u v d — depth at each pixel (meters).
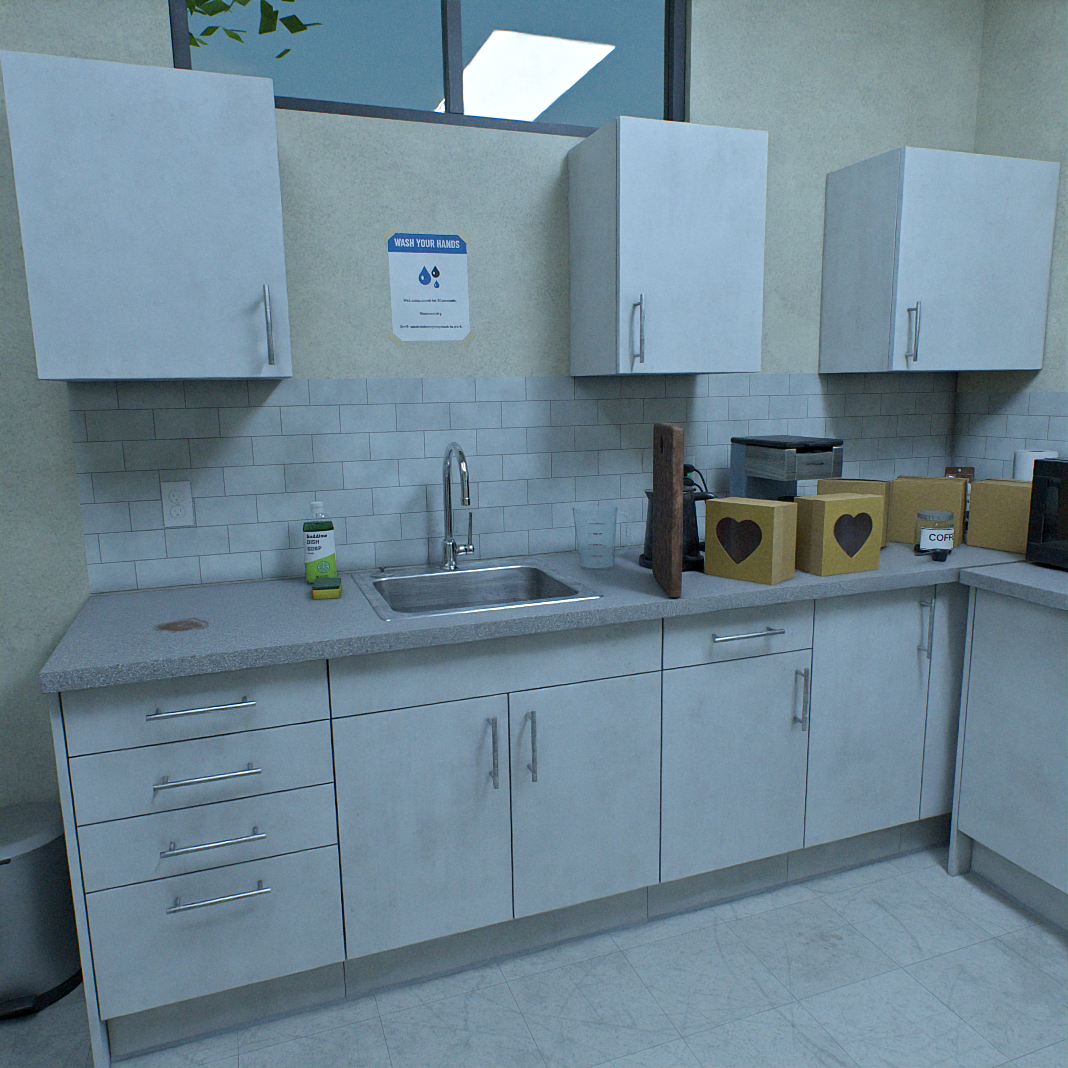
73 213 1.659
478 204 2.263
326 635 1.715
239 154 1.745
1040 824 2.104
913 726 2.342
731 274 2.192
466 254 2.272
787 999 1.924
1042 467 2.202
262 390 2.146
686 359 2.187
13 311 1.931
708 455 2.638
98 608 1.960
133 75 1.657
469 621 1.801
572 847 2.013
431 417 2.310
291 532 2.229
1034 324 2.588
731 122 2.483
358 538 2.294
